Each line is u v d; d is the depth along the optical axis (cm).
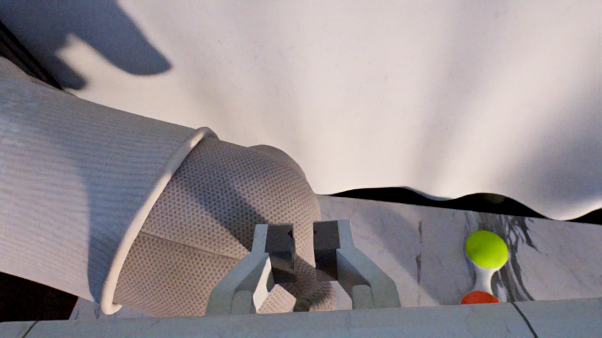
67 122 18.4
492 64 33.5
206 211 17.5
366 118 44.7
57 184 16.8
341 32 33.6
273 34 34.4
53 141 17.6
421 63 36.7
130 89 48.1
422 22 32.6
